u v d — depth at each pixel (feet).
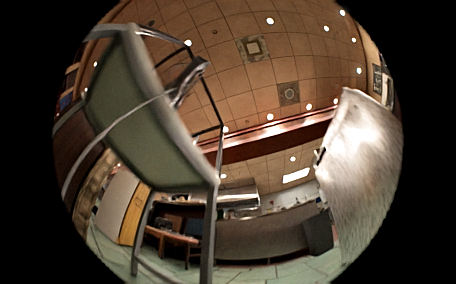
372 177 0.417
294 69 5.819
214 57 5.731
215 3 2.898
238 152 8.419
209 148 8.886
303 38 4.049
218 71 6.346
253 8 3.126
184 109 8.050
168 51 5.135
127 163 1.626
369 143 0.576
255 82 6.753
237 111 8.170
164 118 1.000
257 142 7.793
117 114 1.007
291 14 2.836
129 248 1.281
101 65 0.436
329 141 1.674
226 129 9.157
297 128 6.946
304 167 11.100
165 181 1.972
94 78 0.479
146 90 0.776
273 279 0.865
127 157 1.582
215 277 1.382
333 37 2.767
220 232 4.457
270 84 6.757
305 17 2.589
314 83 6.177
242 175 11.613
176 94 1.389
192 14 3.429
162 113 0.980
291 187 14.135
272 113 8.158
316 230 2.109
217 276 1.487
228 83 6.870
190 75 1.437
